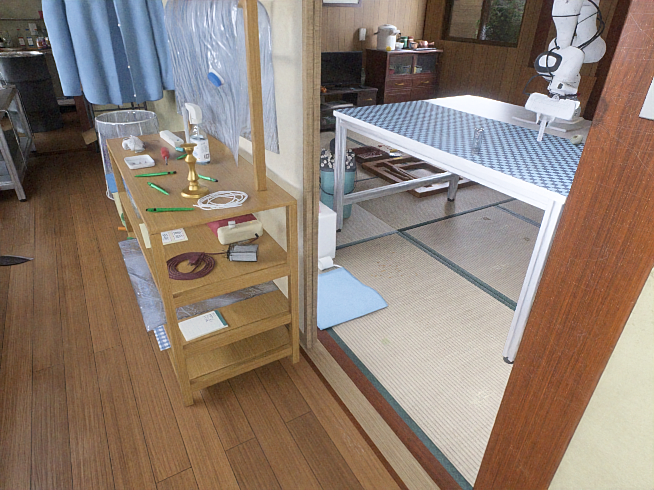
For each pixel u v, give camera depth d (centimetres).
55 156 379.9
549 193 137.1
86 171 349.0
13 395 151.8
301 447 136.7
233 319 152.6
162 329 170.3
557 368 68.0
